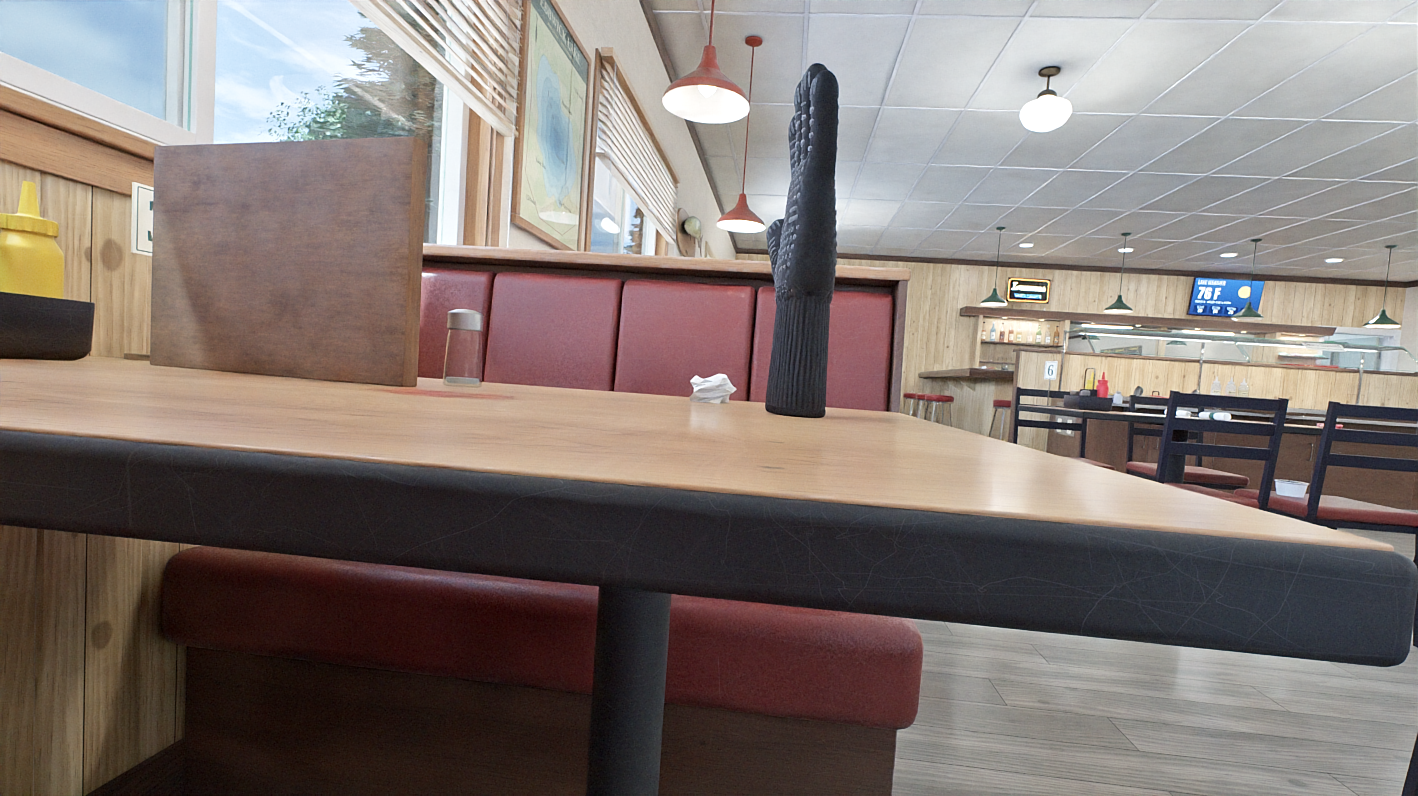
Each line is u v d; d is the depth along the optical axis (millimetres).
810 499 179
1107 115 4747
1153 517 182
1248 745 1529
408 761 1026
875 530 173
